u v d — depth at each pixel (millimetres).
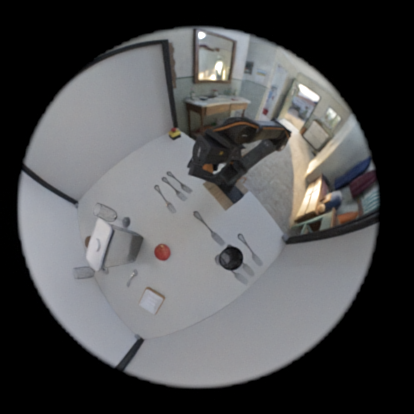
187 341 207
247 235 477
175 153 638
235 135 206
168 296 379
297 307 117
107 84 149
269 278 343
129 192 547
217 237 469
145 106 428
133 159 633
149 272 415
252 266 427
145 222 494
